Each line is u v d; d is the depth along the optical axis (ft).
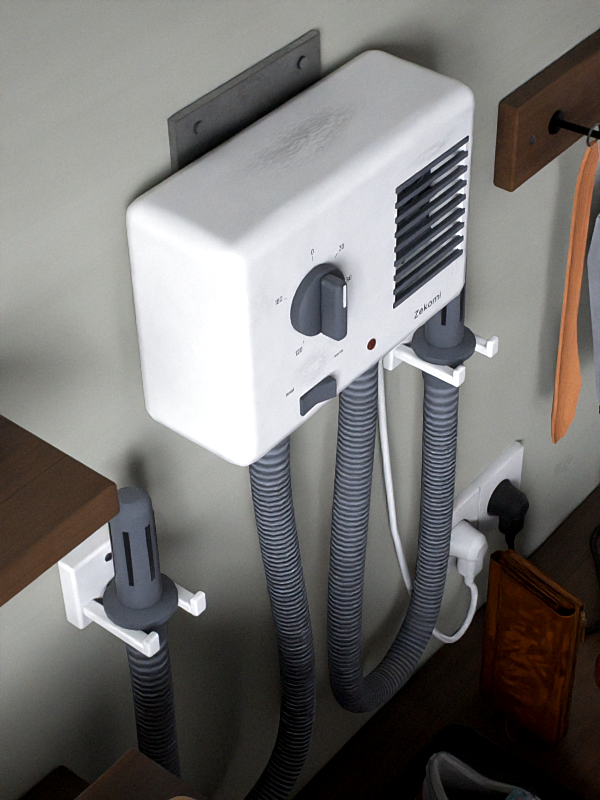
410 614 4.953
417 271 3.693
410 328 3.781
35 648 3.722
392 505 4.691
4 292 3.149
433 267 3.767
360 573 4.338
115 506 2.797
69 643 3.822
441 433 4.508
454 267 3.829
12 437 2.864
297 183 3.294
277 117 3.483
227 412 3.392
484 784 4.841
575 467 5.945
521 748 5.287
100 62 3.096
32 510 2.728
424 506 4.720
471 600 5.374
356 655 4.527
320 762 5.236
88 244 3.287
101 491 2.760
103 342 3.456
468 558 5.205
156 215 3.231
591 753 5.267
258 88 3.472
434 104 3.518
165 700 3.879
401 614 5.259
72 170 3.158
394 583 5.118
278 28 3.486
